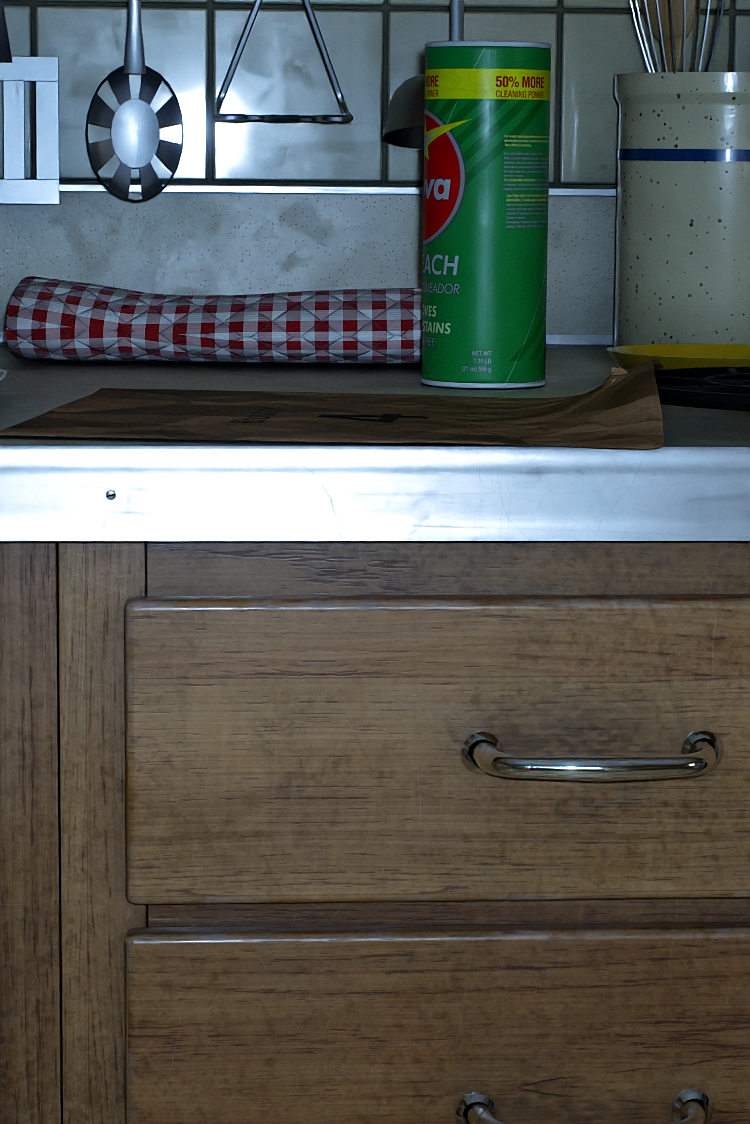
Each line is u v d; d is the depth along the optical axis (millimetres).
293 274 1749
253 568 1188
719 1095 1221
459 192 1427
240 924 1211
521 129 1424
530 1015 1209
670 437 1204
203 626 1174
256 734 1182
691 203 1616
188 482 1145
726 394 1198
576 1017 1211
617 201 1677
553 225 1756
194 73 1735
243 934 1197
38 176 1700
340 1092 1208
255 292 1749
